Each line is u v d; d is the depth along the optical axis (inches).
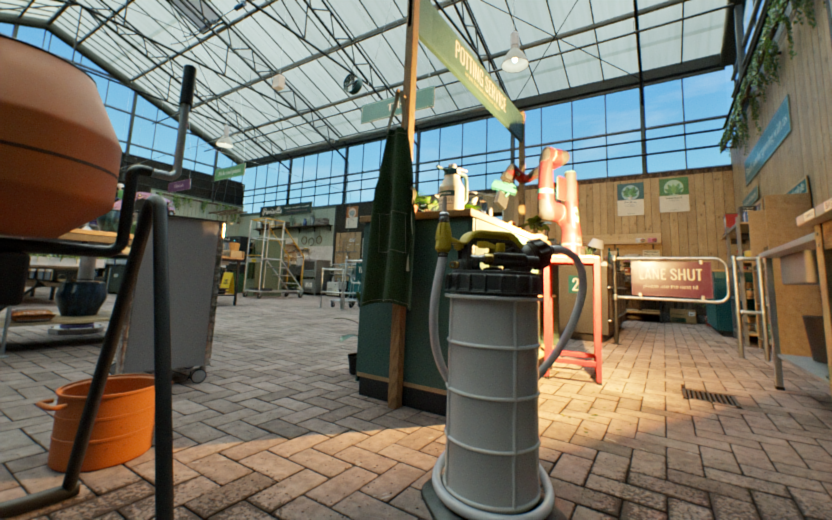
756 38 186.68
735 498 44.11
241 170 361.71
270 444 52.61
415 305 72.59
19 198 25.00
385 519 37.31
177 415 61.96
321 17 352.08
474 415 37.33
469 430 37.40
